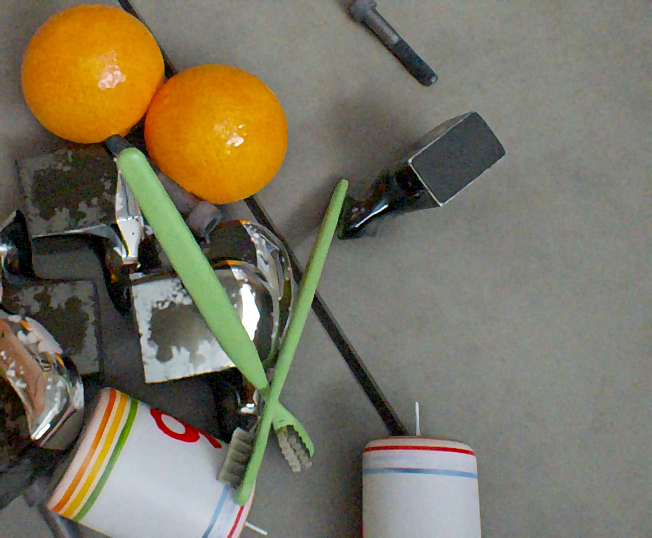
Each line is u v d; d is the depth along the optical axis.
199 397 0.380
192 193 0.390
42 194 0.385
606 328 0.426
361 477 0.375
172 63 0.461
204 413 0.377
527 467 0.388
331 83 0.470
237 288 0.345
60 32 0.378
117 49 0.378
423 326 0.412
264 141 0.381
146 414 0.321
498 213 0.448
